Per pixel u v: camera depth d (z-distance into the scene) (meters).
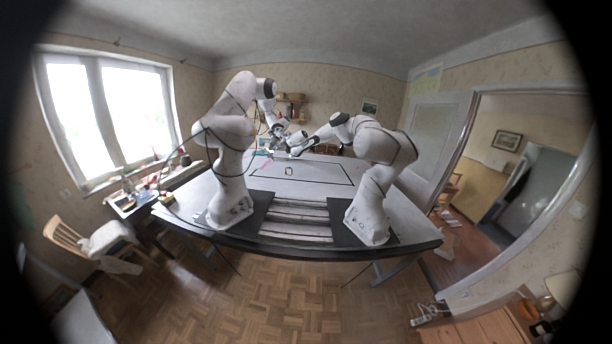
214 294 0.628
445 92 0.706
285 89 1.689
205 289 0.638
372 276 0.898
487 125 1.037
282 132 0.944
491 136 0.985
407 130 1.338
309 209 0.576
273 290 0.776
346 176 0.975
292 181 0.821
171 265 0.691
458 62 0.494
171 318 0.336
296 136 0.837
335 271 0.974
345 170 1.099
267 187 0.722
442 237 0.378
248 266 0.937
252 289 0.752
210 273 0.776
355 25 0.743
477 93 0.428
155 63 0.652
